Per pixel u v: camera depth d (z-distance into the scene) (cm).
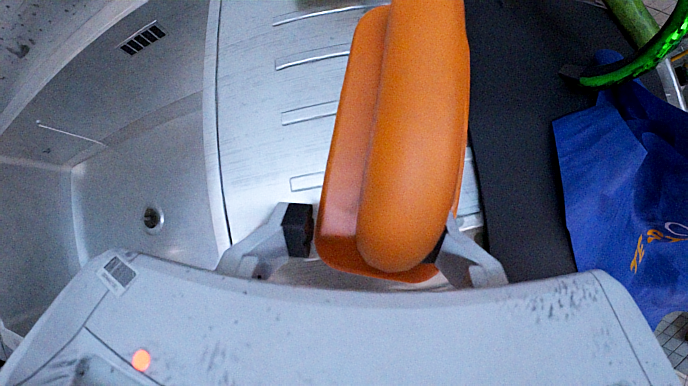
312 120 16.1
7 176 27.6
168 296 5.2
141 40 23.4
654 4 21.1
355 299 5.6
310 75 16.3
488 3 14.9
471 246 8.0
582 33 14.1
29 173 34.5
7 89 18.1
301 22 16.5
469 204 15.2
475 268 7.1
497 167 14.4
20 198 31.2
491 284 6.5
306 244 9.8
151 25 21.8
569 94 14.1
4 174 26.7
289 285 6.0
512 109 14.5
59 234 43.2
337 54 16.0
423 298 5.6
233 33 16.9
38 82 19.5
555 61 14.3
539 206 14.1
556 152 14.1
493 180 14.4
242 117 16.4
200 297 5.3
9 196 27.9
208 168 16.1
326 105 15.8
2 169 26.1
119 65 25.8
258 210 16.1
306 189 15.7
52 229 40.8
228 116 16.5
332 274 15.6
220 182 16.1
